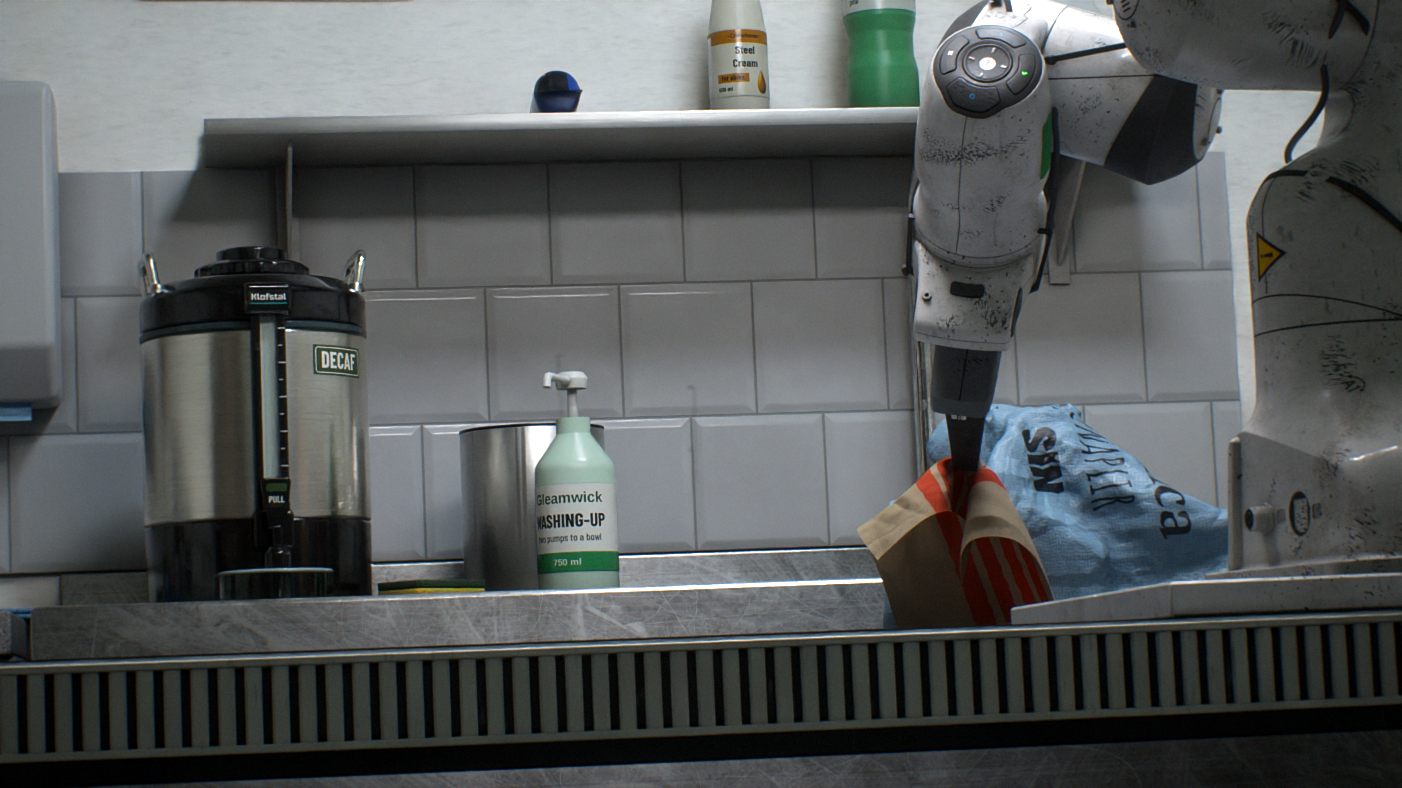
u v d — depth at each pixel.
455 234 3.654
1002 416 2.465
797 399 3.678
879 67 3.592
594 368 3.653
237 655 1.554
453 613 2.983
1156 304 3.747
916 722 1.560
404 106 3.674
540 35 3.706
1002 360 3.714
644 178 3.690
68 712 1.509
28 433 3.563
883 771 3.019
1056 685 1.576
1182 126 2.113
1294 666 1.589
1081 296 3.736
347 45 3.676
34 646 2.930
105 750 1.513
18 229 3.463
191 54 3.652
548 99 3.507
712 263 3.687
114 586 3.543
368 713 1.527
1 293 3.451
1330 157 1.809
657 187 3.691
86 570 3.551
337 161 3.622
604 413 3.647
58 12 3.639
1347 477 1.703
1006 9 2.149
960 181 2.093
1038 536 2.392
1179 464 3.724
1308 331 1.789
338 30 3.677
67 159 3.618
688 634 3.008
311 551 3.223
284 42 3.667
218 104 3.648
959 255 2.138
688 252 3.685
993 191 2.094
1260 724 1.624
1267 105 3.805
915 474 3.683
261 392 3.214
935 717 1.562
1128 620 1.627
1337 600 1.640
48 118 3.486
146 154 3.630
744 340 3.679
